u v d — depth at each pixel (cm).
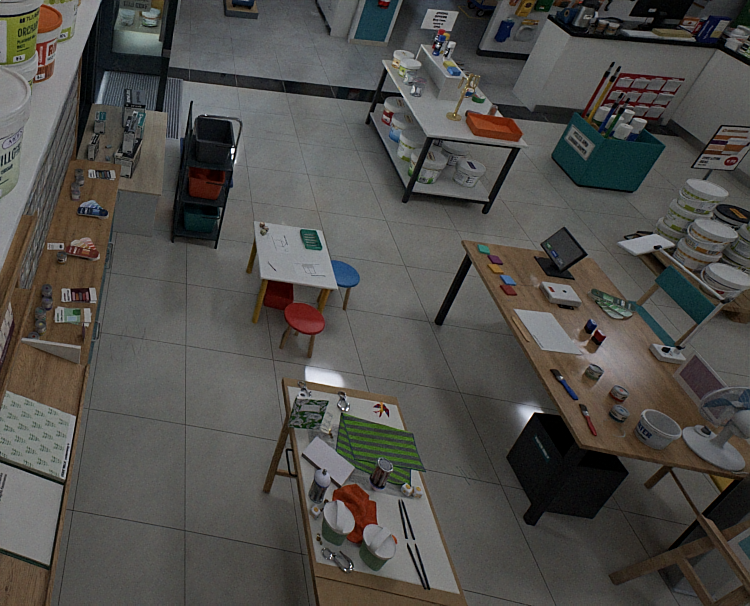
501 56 943.1
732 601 302.6
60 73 212.8
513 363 466.5
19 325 284.7
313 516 279.9
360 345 466.4
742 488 323.8
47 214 385.7
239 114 745.8
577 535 371.0
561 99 793.8
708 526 310.9
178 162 649.6
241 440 395.7
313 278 450.7
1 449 274.2
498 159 702.6
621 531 376.0
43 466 275.5
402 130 656.5
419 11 1097.9
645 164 648.0
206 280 508.5
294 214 590.8
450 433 414.2
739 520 324.3
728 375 478.2
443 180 629.6
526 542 364.4
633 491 396.5
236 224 571.5
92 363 433.5
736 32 736.8
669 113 788.7
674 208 554.9
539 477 376.6
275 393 425.8
